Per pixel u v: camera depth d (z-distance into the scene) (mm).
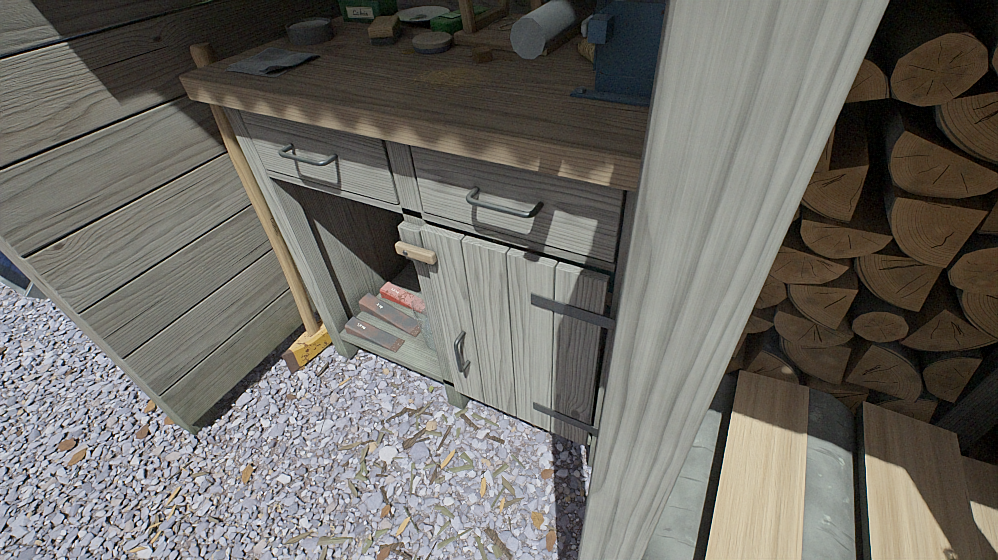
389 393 1320
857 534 536
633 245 214
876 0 126
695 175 179
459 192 749
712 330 223
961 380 683
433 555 1013
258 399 1339
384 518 1079
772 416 626
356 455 1195
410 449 1189
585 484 1101
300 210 1088
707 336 227
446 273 872
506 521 1055
